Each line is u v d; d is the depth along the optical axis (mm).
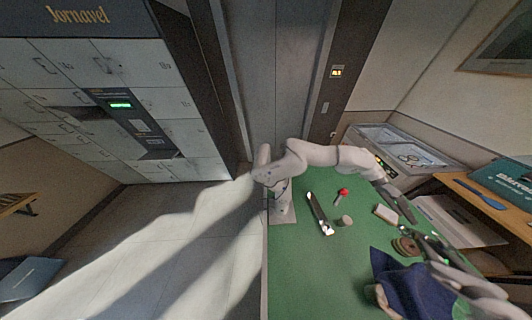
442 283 259
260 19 1028
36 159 1096
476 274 287
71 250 1189
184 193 1685
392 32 1049
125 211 1489
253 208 1518
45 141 1143
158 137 1163
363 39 1071
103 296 961
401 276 457
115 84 822
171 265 1104
